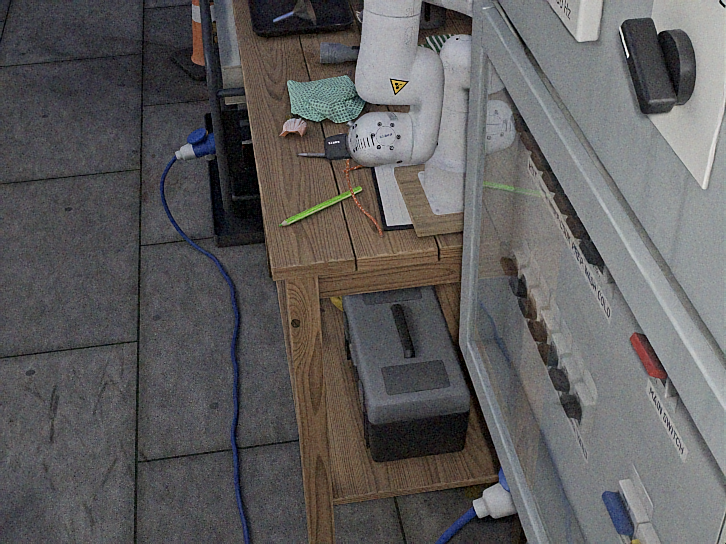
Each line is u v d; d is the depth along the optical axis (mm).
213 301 3011
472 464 2138
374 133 1476
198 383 2745
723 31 631
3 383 2761
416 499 2424
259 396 2702
